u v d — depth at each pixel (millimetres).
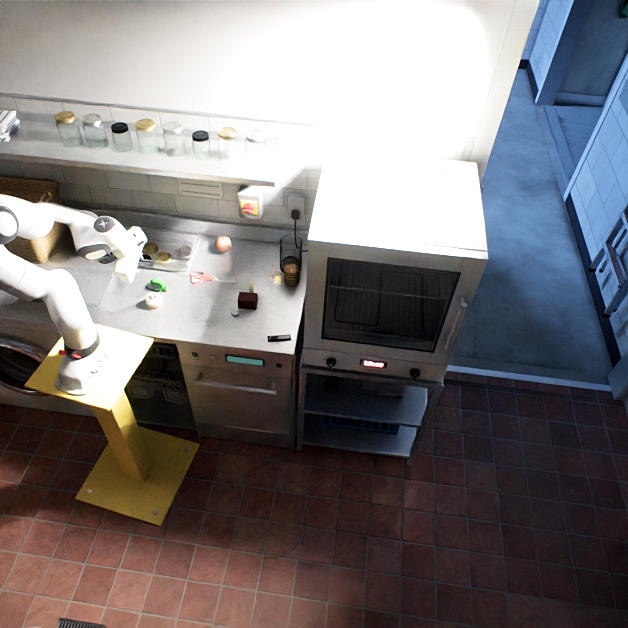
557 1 5138
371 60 1895
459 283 1821
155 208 2528
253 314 2255
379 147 2135
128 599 2354
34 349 2461
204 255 2486
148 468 2707
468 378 3171
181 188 2417
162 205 2509
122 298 2297
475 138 2050
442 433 2927
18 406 2974
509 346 3337
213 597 2368
